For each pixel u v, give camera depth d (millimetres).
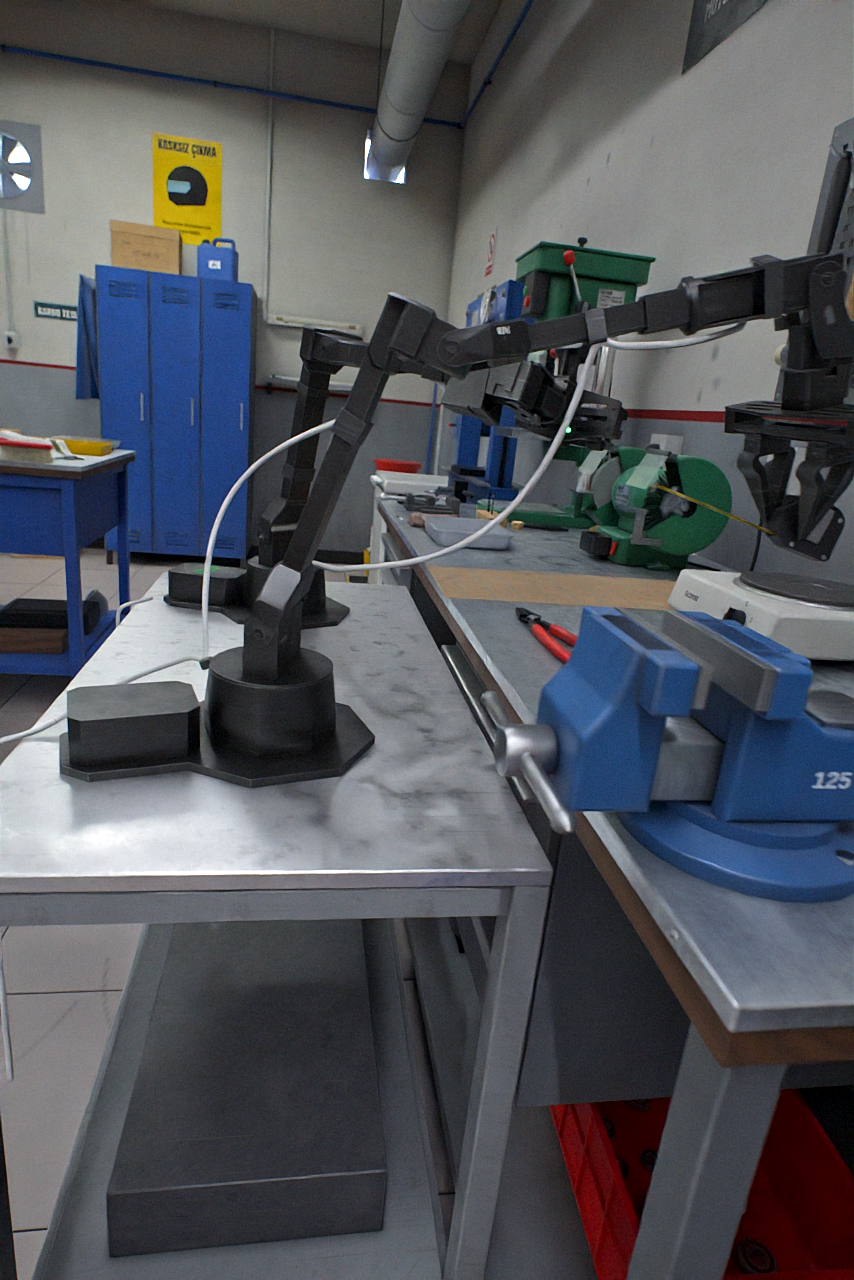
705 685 407
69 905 535
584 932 745
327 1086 943
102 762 661
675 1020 803
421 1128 1024
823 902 442
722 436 1652
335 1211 854
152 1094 909
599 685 448
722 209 1695
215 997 1064
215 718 708
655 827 480
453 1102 1107
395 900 577
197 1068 950
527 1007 630
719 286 597
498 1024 631
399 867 571
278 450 749
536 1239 932
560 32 2929
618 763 439
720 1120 420
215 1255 836
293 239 4843
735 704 454
